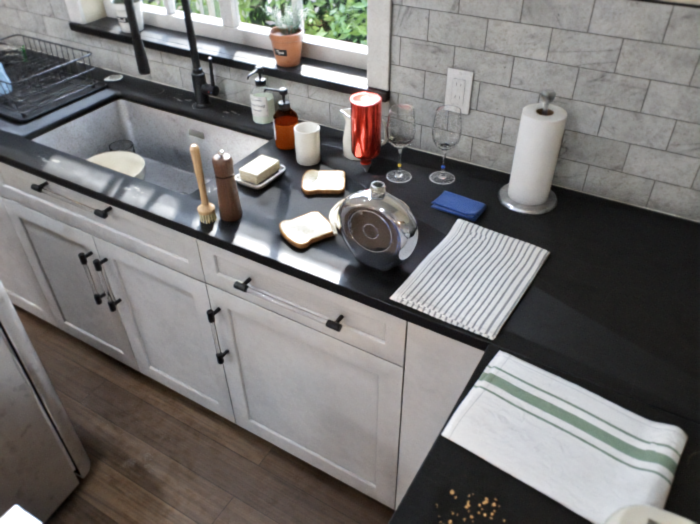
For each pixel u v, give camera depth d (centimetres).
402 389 139.7
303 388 163.5
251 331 161.3
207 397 198.0
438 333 118.9
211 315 158.7
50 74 222.6
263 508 184.9
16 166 173.2
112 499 188.1
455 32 148.3
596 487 88.9
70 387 223.7
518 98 149.1
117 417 212.6
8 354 150.6
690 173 137.7
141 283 179.1
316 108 184.3
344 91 172.7
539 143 136.7
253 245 138.1
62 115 195.2
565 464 91.9
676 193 141.8
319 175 160.0
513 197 148.5
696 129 132.0
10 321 148.8
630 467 91.2
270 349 161.3
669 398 102.1
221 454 200.1
